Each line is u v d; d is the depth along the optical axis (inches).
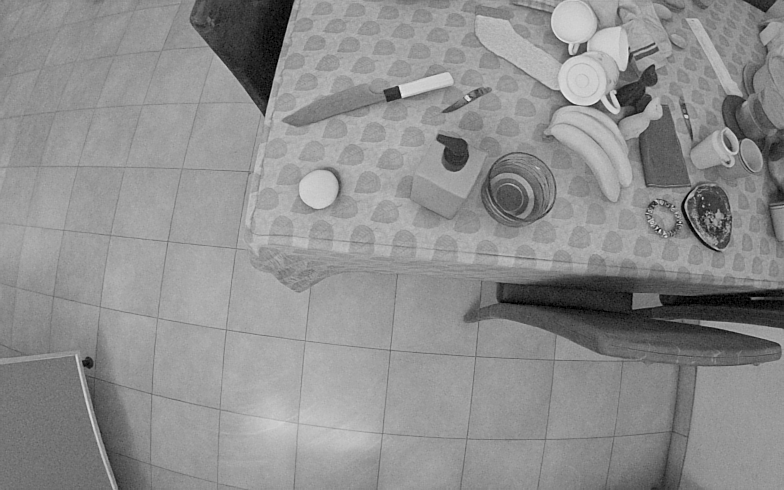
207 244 54.25
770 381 32.44
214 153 56.54
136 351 51.61
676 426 48.54
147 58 59.89
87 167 56.50
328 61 26.48
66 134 57.69
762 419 32.20
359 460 49.40
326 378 51.28
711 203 24.32
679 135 25.73
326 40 26.79
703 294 31.91
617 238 24.37
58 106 58.80
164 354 51.61
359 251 24.39
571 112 22.81
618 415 50.01
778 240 23.75
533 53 26.37
